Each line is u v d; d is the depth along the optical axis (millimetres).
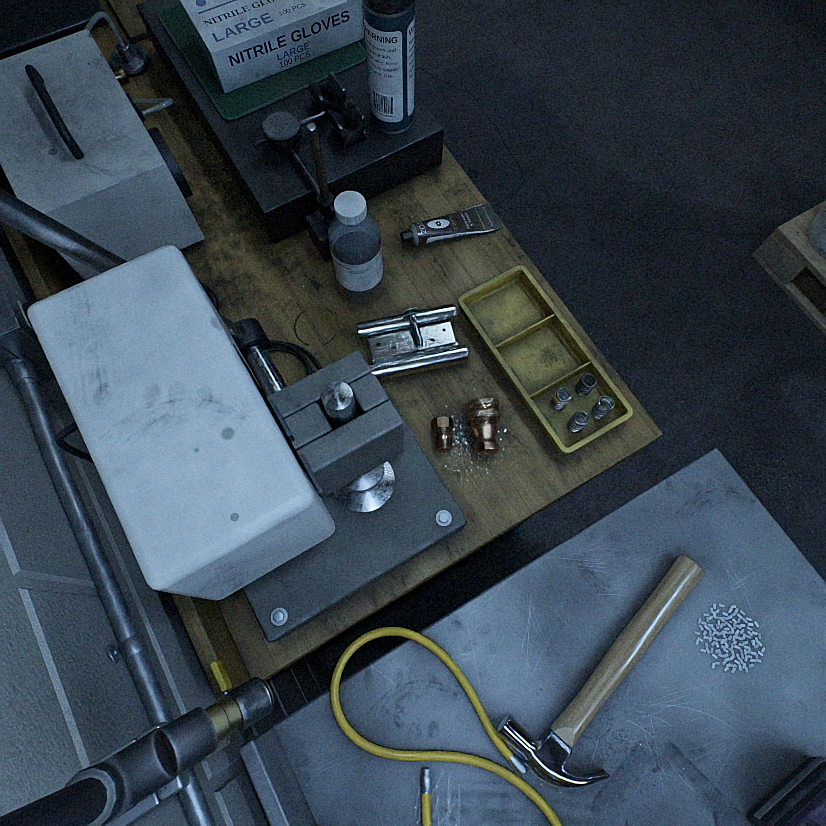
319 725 738
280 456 350
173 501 341
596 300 1933
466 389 882
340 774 721
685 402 1821
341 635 1551
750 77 2232
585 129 2156
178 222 895
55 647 464
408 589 791
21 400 646
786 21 2318
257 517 338
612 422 834
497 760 727
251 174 905
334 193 927
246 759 637
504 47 2278
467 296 898
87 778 326
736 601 788
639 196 2064
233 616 777
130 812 398
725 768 727
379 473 699
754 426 1798
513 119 2169
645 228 2022
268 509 339
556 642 770
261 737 672
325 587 746
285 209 901
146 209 846
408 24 781
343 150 921
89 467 729
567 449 821
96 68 850
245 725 376
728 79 2229
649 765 727
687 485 837
